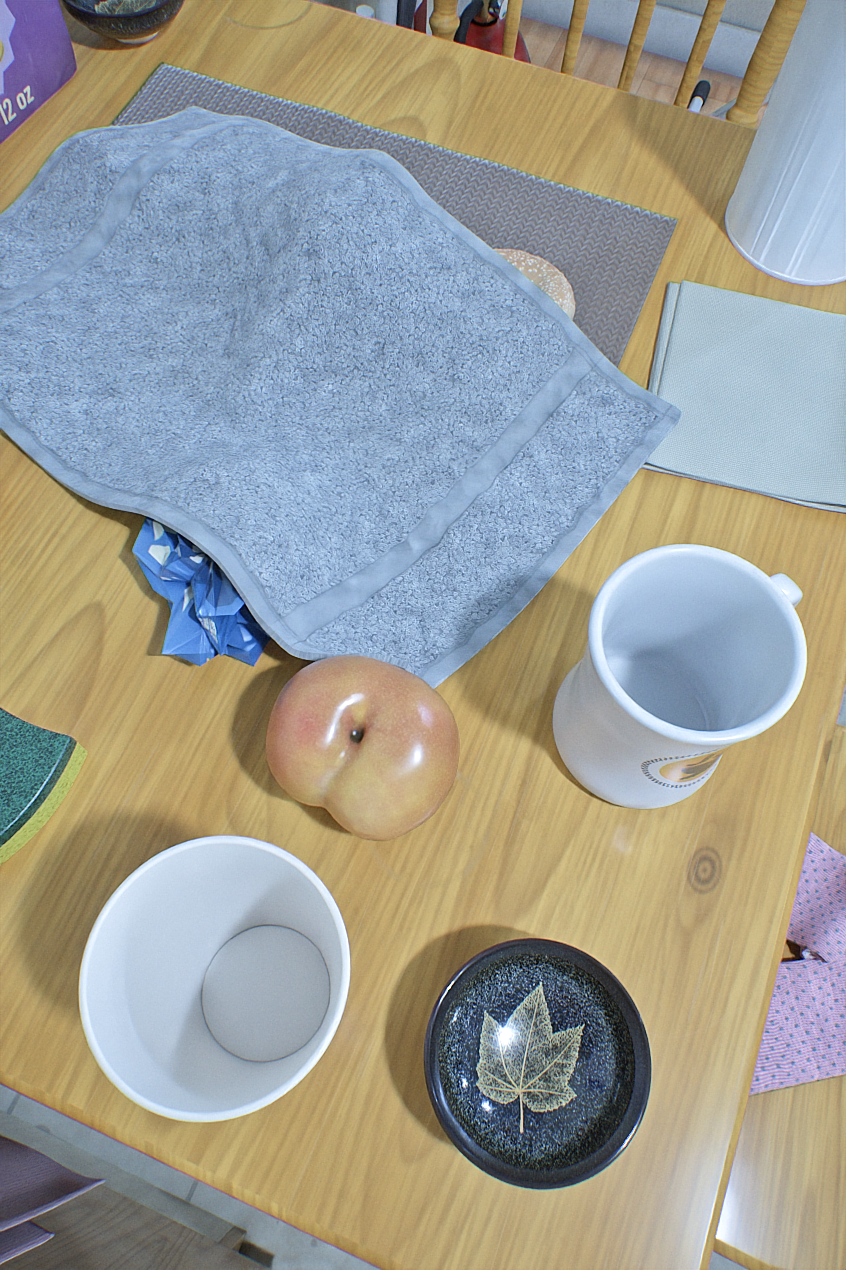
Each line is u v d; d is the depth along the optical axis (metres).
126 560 0.522
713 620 0.427
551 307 0.563
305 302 0.545
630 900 0.452
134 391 0.561
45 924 0.441
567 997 0.417
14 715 0.456
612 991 0.400
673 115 0.686
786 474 0.552
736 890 0.455
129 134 0.613
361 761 0.406
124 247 0.605
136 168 0.596
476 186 0.645
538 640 0.508
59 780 0.452
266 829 0.462
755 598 0.397
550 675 0.499
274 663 0.499
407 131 0.672
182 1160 0.402
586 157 0.665
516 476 0.543
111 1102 0.411
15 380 0.552
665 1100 0.416
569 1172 0.371
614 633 0.439
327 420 0.555
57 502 0.537
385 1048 0.422
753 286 0.618
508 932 0.444
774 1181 0.657
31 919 0.442
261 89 0.687
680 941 0.444
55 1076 0.414
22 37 0.632
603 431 0.557
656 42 1.836
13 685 0.490
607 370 0.570
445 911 0.448
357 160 0.549
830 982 0.700
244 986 0.423
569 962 0.411
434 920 0.446
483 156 0.663
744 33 1.761
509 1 0.975
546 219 0.636
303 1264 1.006
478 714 0.489
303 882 0.338
